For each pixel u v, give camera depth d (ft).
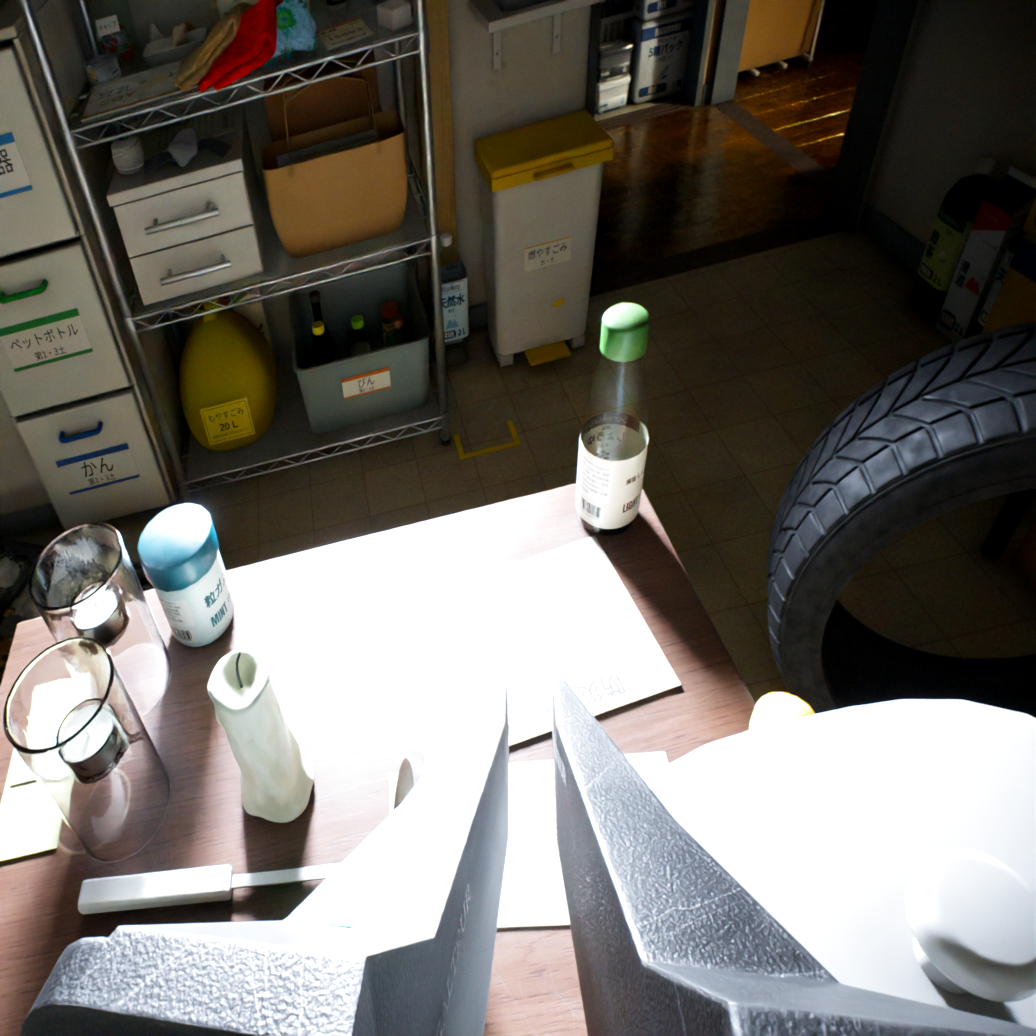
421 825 0.283
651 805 0.278
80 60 5.484
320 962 0.169
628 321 1.778
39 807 1.905
